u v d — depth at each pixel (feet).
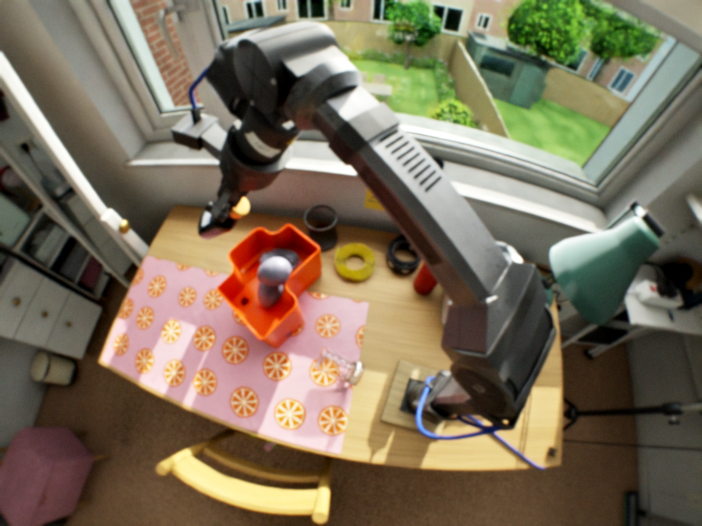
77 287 3.641
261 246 2.126
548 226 1.998
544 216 1.809
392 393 1.729
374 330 1.987
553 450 1.432
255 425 1.624
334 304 2.087
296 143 2.169
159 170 2.372
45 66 1.171
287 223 2.476
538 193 1.935
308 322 2.014
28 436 2.004
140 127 2.209
